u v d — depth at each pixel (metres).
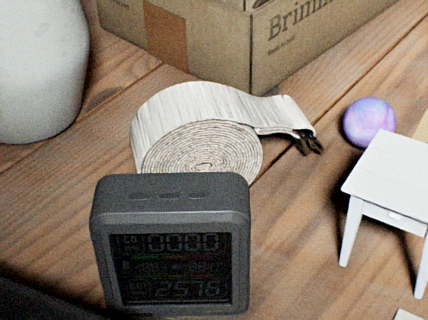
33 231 0.392
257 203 0.405
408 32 0.564
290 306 0.346
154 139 0.360
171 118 0.363
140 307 0.332
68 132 0.464
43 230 0.392
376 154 0.343
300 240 0.381
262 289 0.355
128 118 0.475
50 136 0.454
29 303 0.284
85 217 0.400
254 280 0.360
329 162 0.433
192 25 0.482
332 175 0.423
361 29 0.564
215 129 0.365
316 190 0.413
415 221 0.319
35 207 0.407
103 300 0.352
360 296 0.350
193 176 0.304
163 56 0.528
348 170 0.427
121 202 0.292
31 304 0.284
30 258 0.376
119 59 0.536
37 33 0.389
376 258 0.370
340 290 0.353
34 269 0.369
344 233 0.349
